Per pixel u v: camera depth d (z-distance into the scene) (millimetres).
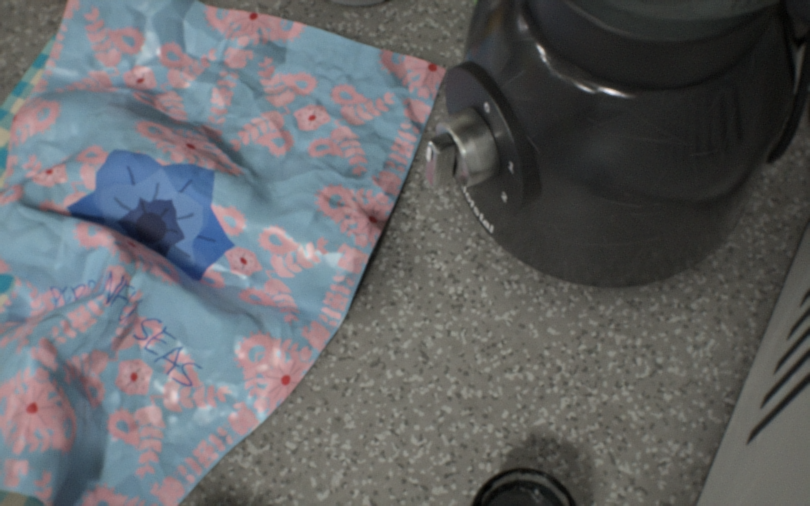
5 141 611
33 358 483
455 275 572
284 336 546
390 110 606
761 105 460
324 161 580
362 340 560
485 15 487
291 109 603
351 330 562
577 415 541
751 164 484
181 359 543
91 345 512
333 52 619
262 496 530
